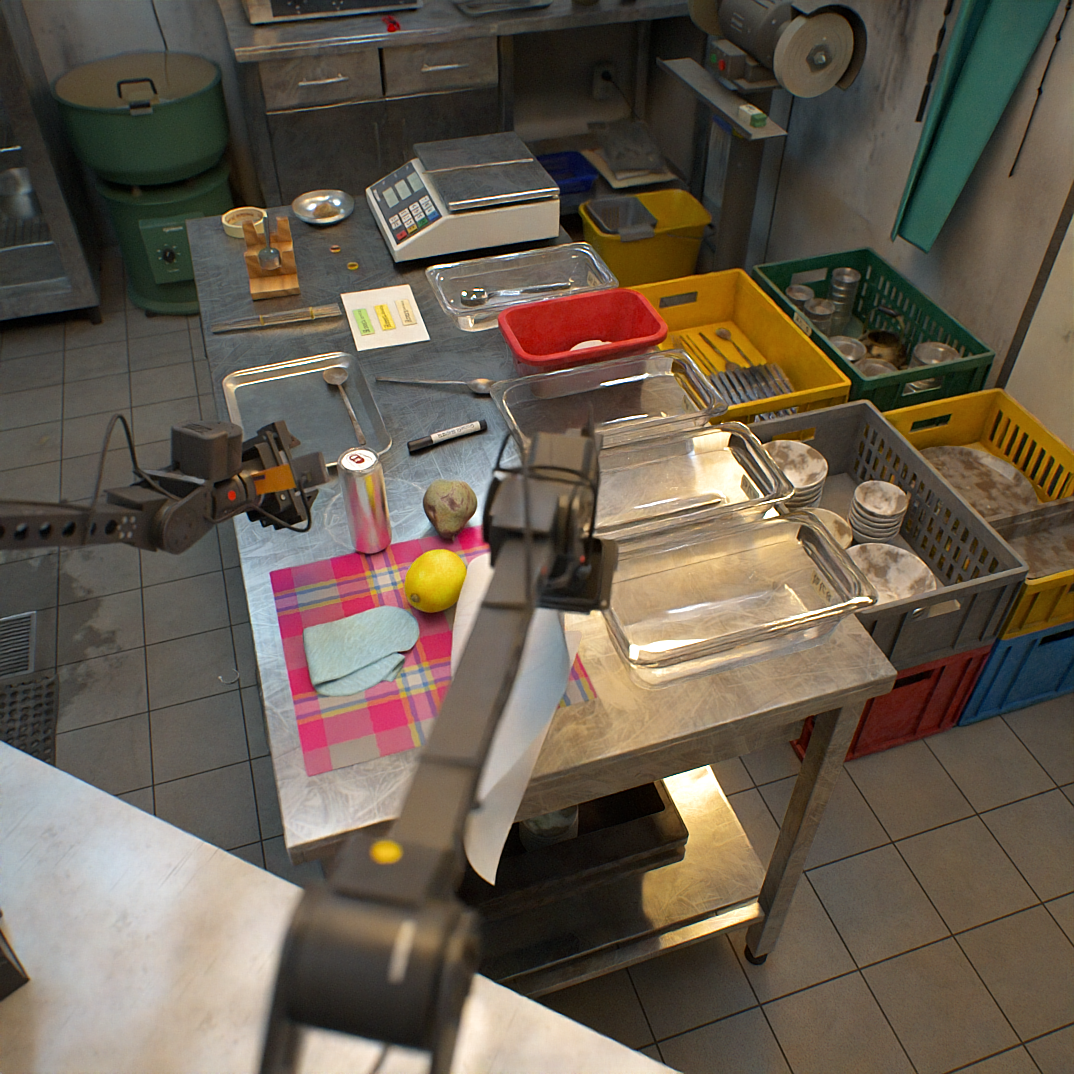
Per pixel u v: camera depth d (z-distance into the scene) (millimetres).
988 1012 1748
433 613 1293
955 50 2145
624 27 3862
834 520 2053
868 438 2223
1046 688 2205
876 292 2721
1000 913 1879
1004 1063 1687
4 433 2954
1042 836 1995
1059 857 1962
